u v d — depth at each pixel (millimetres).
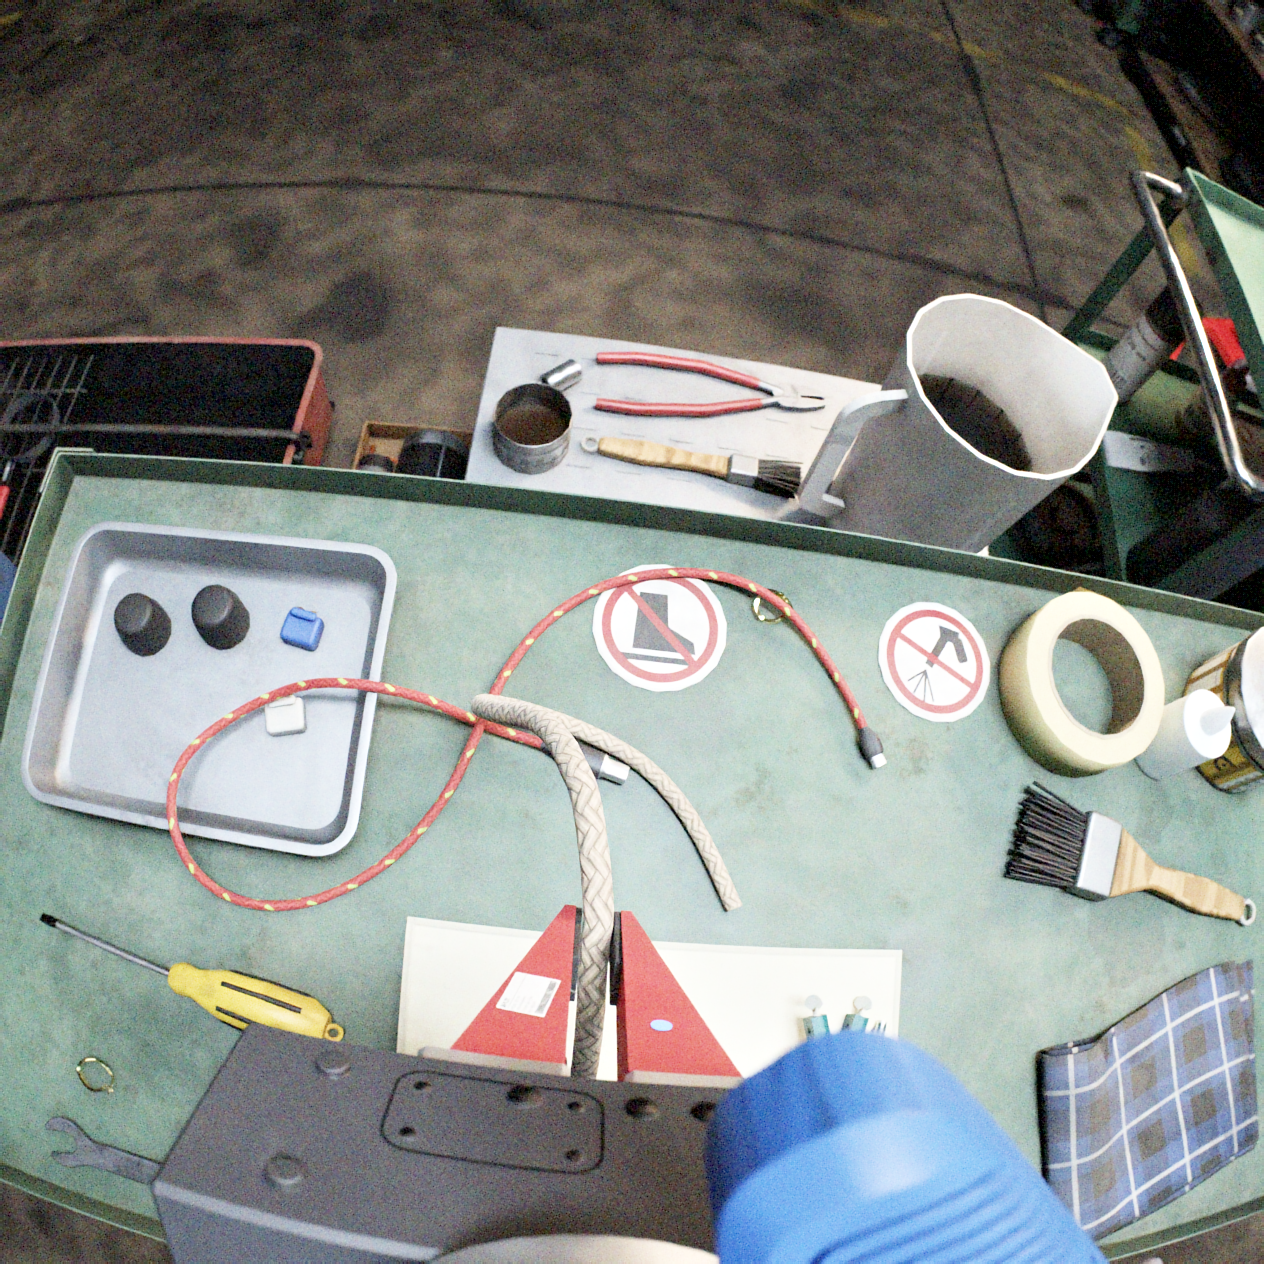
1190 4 2403
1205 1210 443
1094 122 2168
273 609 490
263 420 1345
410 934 447
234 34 1811
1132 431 1057
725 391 946
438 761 481
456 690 495
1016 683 520
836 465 758
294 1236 103
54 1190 351
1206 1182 450
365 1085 142
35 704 420
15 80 1709
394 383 1490
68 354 1210
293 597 494
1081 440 697
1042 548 1325
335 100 1733
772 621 529
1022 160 1996
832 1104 72
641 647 517
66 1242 941
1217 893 506
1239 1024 483
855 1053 78
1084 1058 445
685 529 540
